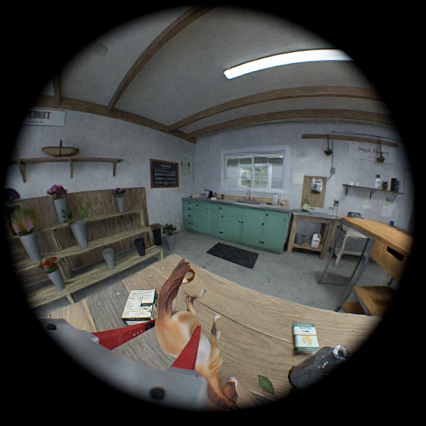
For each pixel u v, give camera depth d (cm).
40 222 79.7
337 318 17.8
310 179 187.1
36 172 70.0
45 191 84.0
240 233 229.6
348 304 55.1
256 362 14.0
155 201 245.4
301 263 162.4
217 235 262.6
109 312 22.9
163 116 192.9
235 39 51.5
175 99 145.9
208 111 175.4
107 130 141.1
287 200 219.0
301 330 18.0
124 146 172.1
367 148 110.0
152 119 198.5
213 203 254.2
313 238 180.4
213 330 15.2
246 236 223.9
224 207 240.5
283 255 191.6
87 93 84.1
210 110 173.0
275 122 201.6
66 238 111.1
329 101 98.1
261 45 53.5
